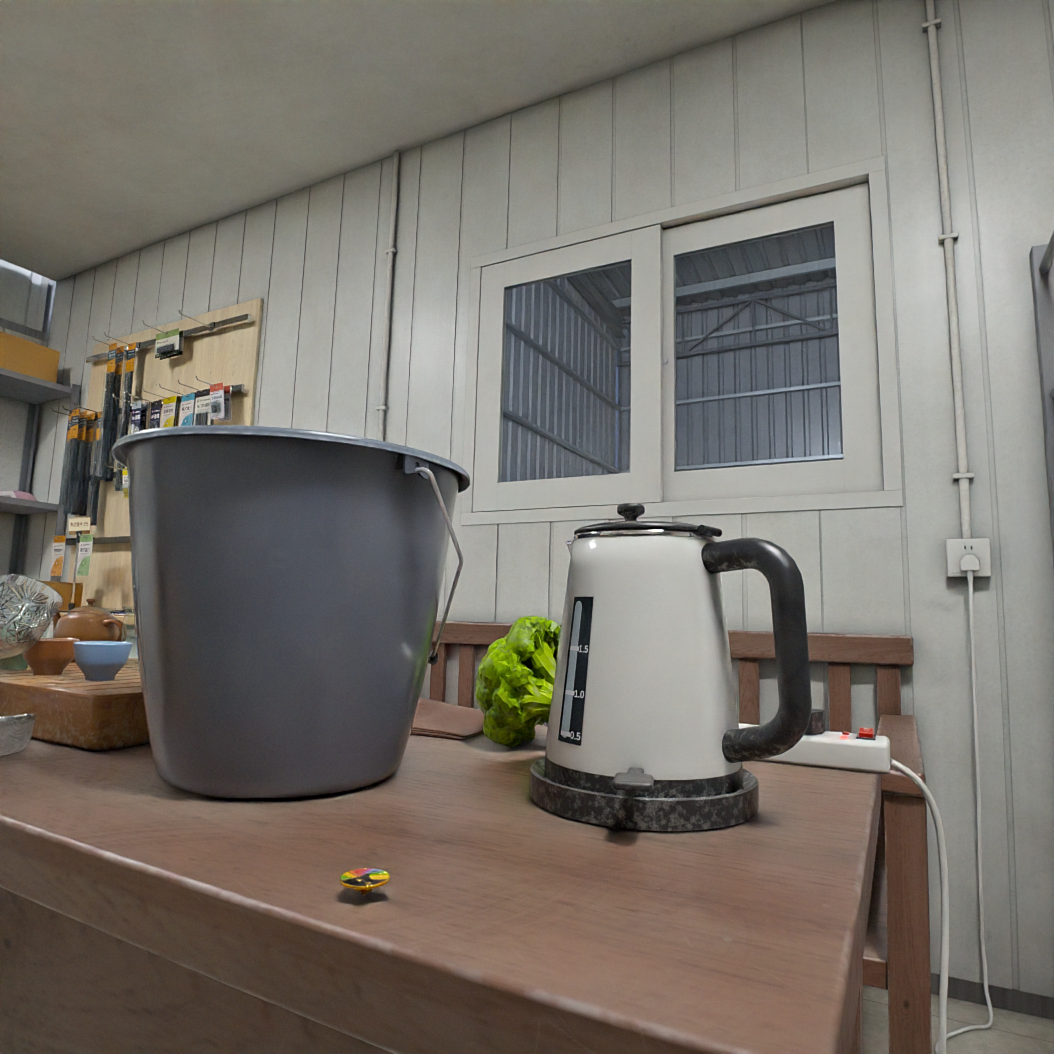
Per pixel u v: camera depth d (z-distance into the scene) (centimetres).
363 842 43.8
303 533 51.3
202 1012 38.2
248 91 232.4
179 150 263.6
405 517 56.3
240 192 290.5
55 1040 44.1
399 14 200.6
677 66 212.4
